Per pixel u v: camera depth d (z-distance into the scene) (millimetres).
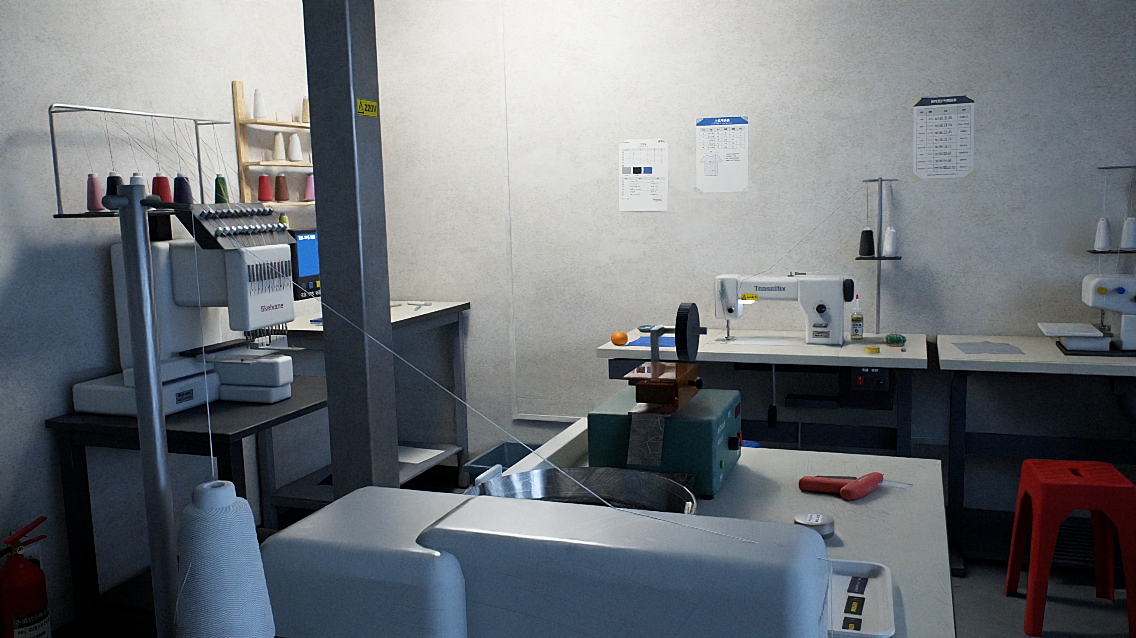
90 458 2915
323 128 1252
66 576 2840
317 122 1254
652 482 1043
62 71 2792
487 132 4126
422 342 4379
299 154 3728
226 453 2522
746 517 1582
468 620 665
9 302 2644
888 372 3148
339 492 1322
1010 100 3407
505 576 650
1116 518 2696
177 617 577
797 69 3646
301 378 3238
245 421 2621
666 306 3953
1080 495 2713
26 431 2702
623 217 3965
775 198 3739
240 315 2748
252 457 3631
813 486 1697
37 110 2716
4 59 2615
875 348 3211
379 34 4243
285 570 684
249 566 576
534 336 4179
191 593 564
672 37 3794
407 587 649
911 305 3617
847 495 1647
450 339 4326
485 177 4158
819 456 1930
